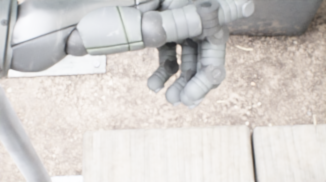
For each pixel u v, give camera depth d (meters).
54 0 0.394
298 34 1.431
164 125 1.355
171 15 0.392
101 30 0.388
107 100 1.383
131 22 0.389
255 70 1.407
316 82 1.393
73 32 0.393
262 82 1.394
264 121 1.354
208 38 0.416
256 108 1.367
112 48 0.393
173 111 1.368
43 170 1.077
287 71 1.405
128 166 0.536
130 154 0.540
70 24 0.390
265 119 1.356
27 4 0.394
